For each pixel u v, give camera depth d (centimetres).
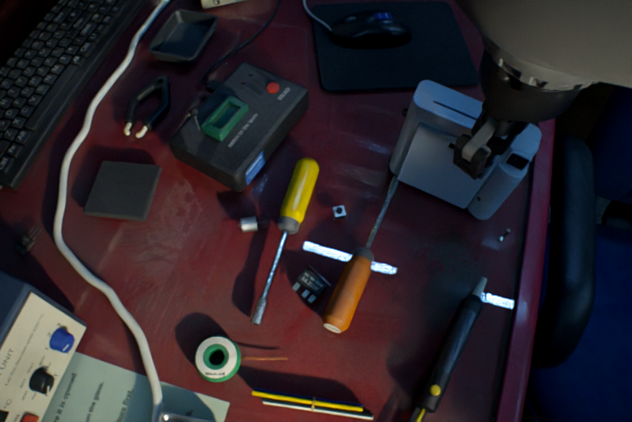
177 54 62.4
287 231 48.7
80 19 63.3
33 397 37.5
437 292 47.1
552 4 14.5
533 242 50.0
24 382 35.8
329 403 40.8
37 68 59.2
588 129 132.6
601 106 123.7
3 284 34.1
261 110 53.0
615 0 12.6
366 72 61.1
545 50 17.0
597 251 86.8
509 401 42.0
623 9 12.6
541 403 76.4
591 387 74.4
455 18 67.1
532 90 28.8
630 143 69.1
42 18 63.8
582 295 54.2
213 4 67.3
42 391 36.4
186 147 50.5
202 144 50.7
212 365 42.3
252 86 54.8
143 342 43.3
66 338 38.4
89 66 60.2
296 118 55.4
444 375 41.2
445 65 62.1
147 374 42.0
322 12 66.9
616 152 71.2
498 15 17.3
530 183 53.9
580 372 75.5
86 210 49.9
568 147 64.0
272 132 51.7
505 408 41.7
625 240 88.6
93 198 50.7
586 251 56.5
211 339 43.5
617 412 73.0
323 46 63.4
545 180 53.9
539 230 50.7
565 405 74.4
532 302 46.7
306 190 50.1
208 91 57.1
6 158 51.8
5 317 32.8
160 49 62.8
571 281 54.9
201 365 42.2
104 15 64.2
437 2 68.8
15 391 34.8
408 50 63.3
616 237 88.9
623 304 82.3
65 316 39.8
